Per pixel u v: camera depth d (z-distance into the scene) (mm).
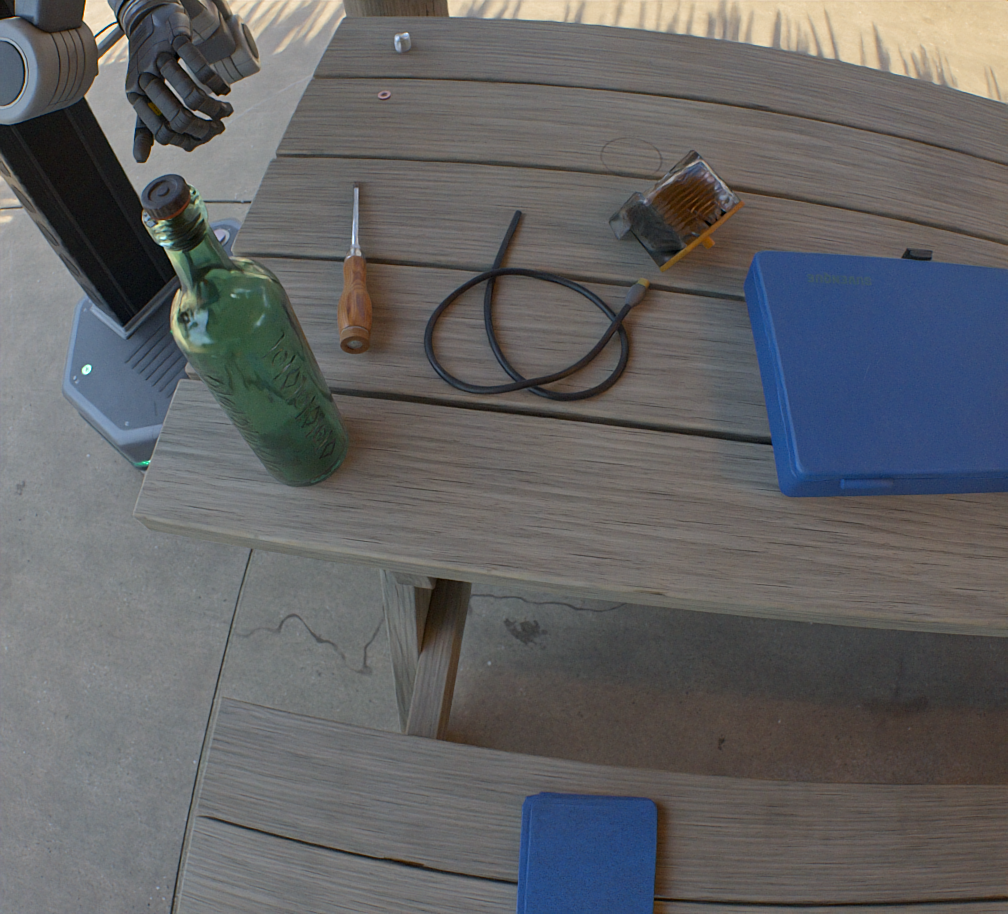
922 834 706
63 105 543
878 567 551
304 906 724
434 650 882
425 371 652
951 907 663
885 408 556
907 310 596
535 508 592
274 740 807
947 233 697
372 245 719
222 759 799
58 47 486
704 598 553
